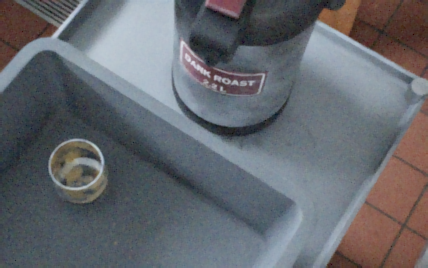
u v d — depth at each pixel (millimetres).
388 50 1959
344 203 896
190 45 660
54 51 806
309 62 969
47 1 1959
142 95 790
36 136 899
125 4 989
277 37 689
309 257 868
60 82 860
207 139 774
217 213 877
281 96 860
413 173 1827
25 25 1933
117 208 873
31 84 829
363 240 1755
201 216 874
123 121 846
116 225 865
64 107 909
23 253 847
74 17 954
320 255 869
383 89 959
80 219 866
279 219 807
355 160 919
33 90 839
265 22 671
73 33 967
